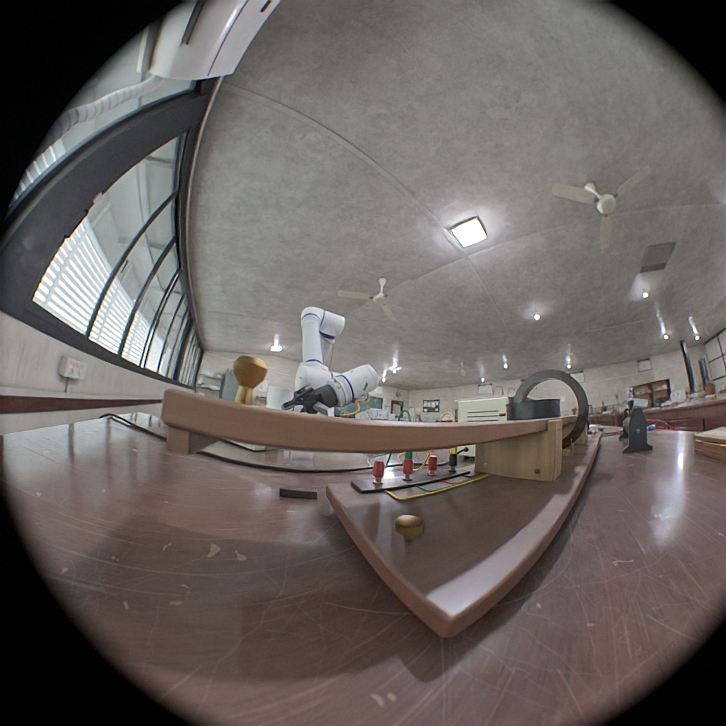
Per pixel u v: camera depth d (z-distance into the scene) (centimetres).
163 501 6.2
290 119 49.8
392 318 315.1
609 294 215.4
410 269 251.9
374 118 62.3
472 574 5.4
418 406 1213.3
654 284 140.3
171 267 135.3
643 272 135.7
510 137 66.2
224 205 94.9
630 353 425.3
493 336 445.2
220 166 59.8
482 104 46.3
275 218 131.9
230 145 48.6
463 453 49.4
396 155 93.2
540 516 9.5
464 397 1029.7
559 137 50.1
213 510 9.3
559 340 422.8
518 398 38.4
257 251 166.9
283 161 79.9
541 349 493.7
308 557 8.4
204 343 414.3
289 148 71.2
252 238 146.0
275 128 52.2
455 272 256.4
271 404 108.8
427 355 608.7
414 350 572.4
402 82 37.1
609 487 12.7
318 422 6.9
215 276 180.5
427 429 9.5
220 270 173.8
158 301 183.1
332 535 11.9
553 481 15.8
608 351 442.2
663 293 141.5
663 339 272.1
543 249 184.2
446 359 636.5
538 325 367.7
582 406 25.7
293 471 26.7
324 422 7.1
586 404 25.1
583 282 214.2
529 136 60.0
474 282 271.9
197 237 111.1
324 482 25.0
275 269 207.5
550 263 202.2
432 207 146.9
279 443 6.0
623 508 7.5
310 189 112.4
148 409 108.9
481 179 110.7
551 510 9.8
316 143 73.7
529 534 7.7
